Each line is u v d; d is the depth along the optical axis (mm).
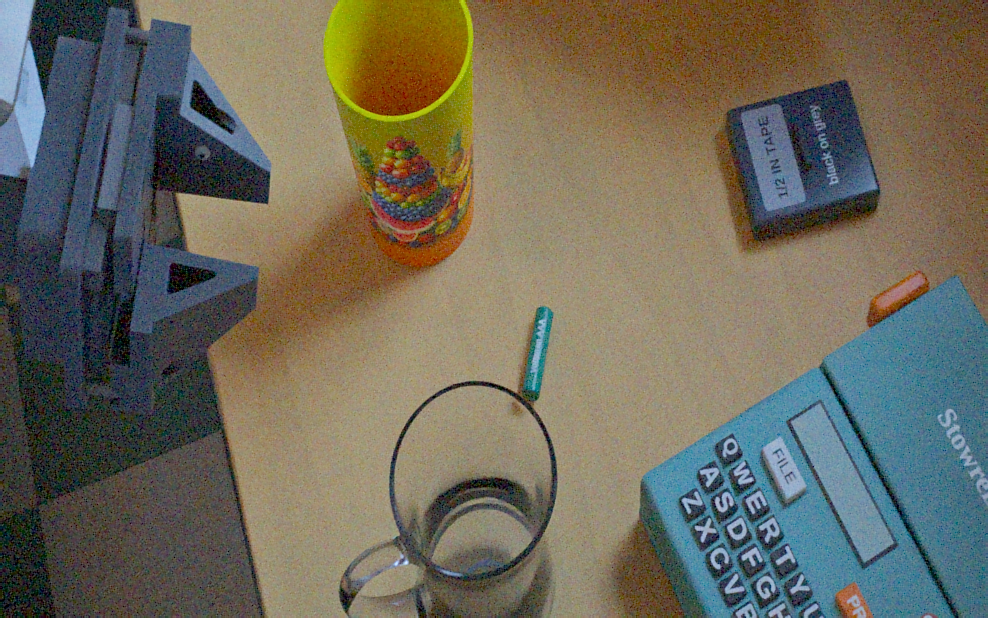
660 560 864
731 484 844
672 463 851
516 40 1017
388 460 908
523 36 1018
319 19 1035
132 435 1968
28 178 614
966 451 841
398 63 933
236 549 1898
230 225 977
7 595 1895
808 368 912
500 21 1024
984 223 942
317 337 942
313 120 1004
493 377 924
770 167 948
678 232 954
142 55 2197
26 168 610
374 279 955
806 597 814
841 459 844
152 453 1956
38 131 615
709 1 1019
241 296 634
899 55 993
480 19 1026
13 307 2052
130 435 1968
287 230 973
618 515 885
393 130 851
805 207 936
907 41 997
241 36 1034
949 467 838
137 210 604
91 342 637
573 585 871
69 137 619
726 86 993
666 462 852
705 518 835
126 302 637
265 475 909
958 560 818
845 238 944
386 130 852
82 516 1929
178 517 1920
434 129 860
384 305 948
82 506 1934
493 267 953
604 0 1025
